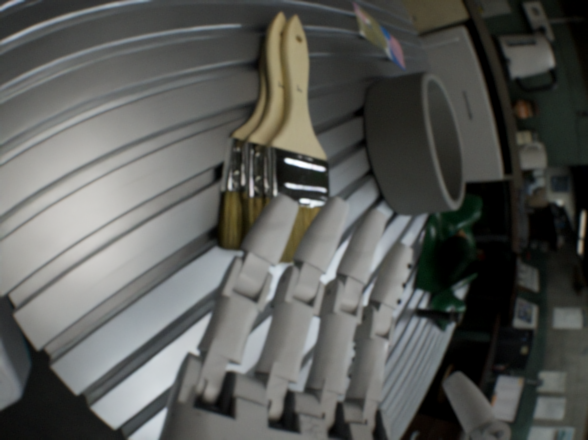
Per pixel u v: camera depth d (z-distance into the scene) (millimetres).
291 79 173
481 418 68
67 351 93
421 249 393
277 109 174
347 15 294
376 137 272
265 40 177
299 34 182
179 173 146
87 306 105
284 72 176
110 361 110
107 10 104
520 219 1223
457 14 522
